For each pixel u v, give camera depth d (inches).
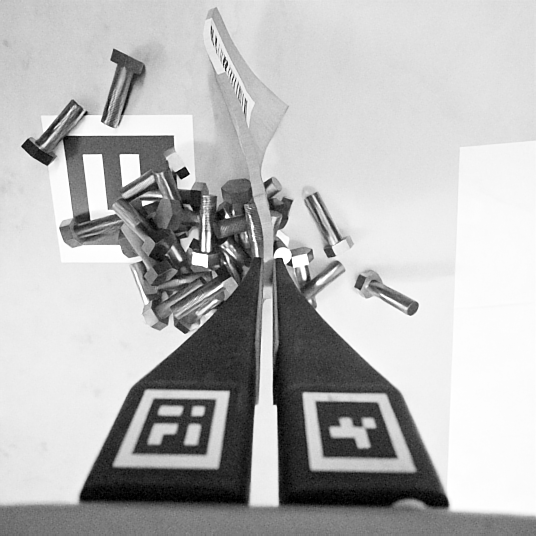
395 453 2.40
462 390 10.65
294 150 9.14
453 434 11.00
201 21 8.49
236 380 3.04
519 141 9.00
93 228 9.20
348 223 9.55
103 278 10.02
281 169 9.25
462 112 8.87
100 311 10.25
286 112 8.93
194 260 8.67
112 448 2.42
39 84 8.87
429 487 2.21
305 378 3.06
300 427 2.61
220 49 7.28
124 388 10.82
